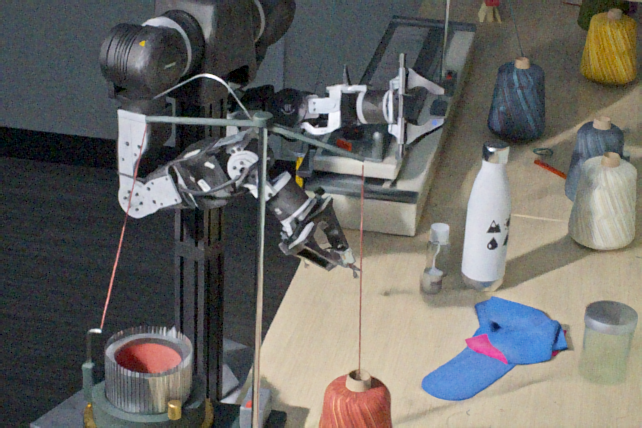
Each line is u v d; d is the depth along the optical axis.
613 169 2.588
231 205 4.509
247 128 2.574
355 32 4.358
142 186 2.299
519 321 2.388
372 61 3.271
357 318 2.396
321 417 1.945
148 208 2.305
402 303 2.446
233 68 2.360
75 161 4.721
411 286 2.500
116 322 3.854
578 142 2.766
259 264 1.878
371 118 2.492
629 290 2.517
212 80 2.318
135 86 2.211
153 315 3.895
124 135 2.281
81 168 4.699
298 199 2.207
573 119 3.206
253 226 4.388
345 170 2.697
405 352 2.307
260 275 1.885
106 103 4.618
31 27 4.561
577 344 2.348
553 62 3.528
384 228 2.663
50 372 3.622
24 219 4.365
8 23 4.571
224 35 2.313
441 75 2.993
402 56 2.478
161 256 4.194
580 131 2.763
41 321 3.840
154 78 2.200
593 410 2.178
